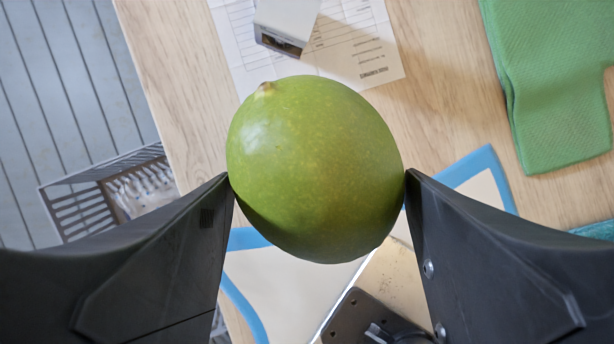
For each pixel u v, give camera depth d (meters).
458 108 0.443
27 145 1.254
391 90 0.435
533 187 0.458
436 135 0.443
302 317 0.443
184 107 0.416
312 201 0.115
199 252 0.110
